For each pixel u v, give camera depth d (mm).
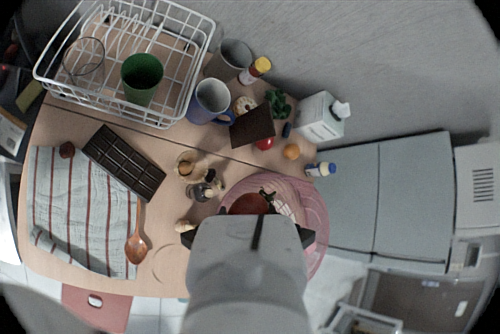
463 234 392
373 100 566
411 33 275
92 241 294
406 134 716
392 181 695
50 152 260
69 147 273
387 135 777
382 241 662
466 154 443
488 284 647
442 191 499
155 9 320
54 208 256
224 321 64
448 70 307
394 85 462
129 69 287
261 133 387
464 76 285
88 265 278
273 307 74
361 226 766
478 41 154
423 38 268
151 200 374
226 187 472
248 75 479
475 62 216
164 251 375
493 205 295
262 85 568
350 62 437
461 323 738
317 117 535
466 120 442
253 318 66
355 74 476
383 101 554
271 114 359
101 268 292
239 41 409
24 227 205
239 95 518
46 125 255
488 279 699
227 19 379
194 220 420
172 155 407
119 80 349
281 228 178
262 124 381
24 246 196
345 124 780
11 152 281
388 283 2100
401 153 683
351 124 768
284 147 591
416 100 484
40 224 231
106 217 318
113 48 338
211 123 465
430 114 519
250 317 66
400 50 335
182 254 396
